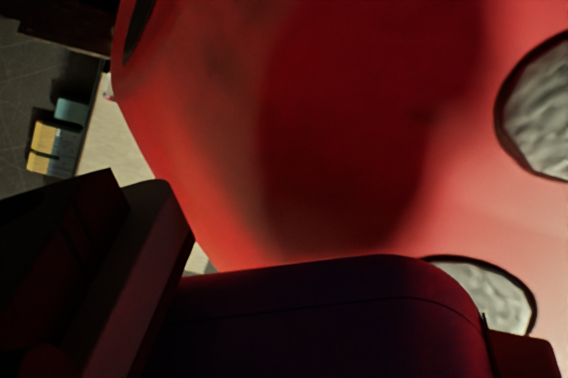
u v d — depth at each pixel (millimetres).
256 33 140
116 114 353
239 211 160
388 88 141
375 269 141
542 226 155
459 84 140
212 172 160
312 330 133
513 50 136
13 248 121
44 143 378
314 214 156
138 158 365
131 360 120
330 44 137
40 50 356
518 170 148
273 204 155
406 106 142
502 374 136
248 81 144
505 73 138
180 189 175
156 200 138
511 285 162
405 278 139
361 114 144
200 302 140
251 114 147
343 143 147
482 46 136
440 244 158
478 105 142
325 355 129
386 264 142
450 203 153
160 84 161
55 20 334
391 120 144
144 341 124
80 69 360
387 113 143
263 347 131
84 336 117
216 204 165
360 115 144
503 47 136
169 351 133
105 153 365
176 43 153
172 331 136
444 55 137
